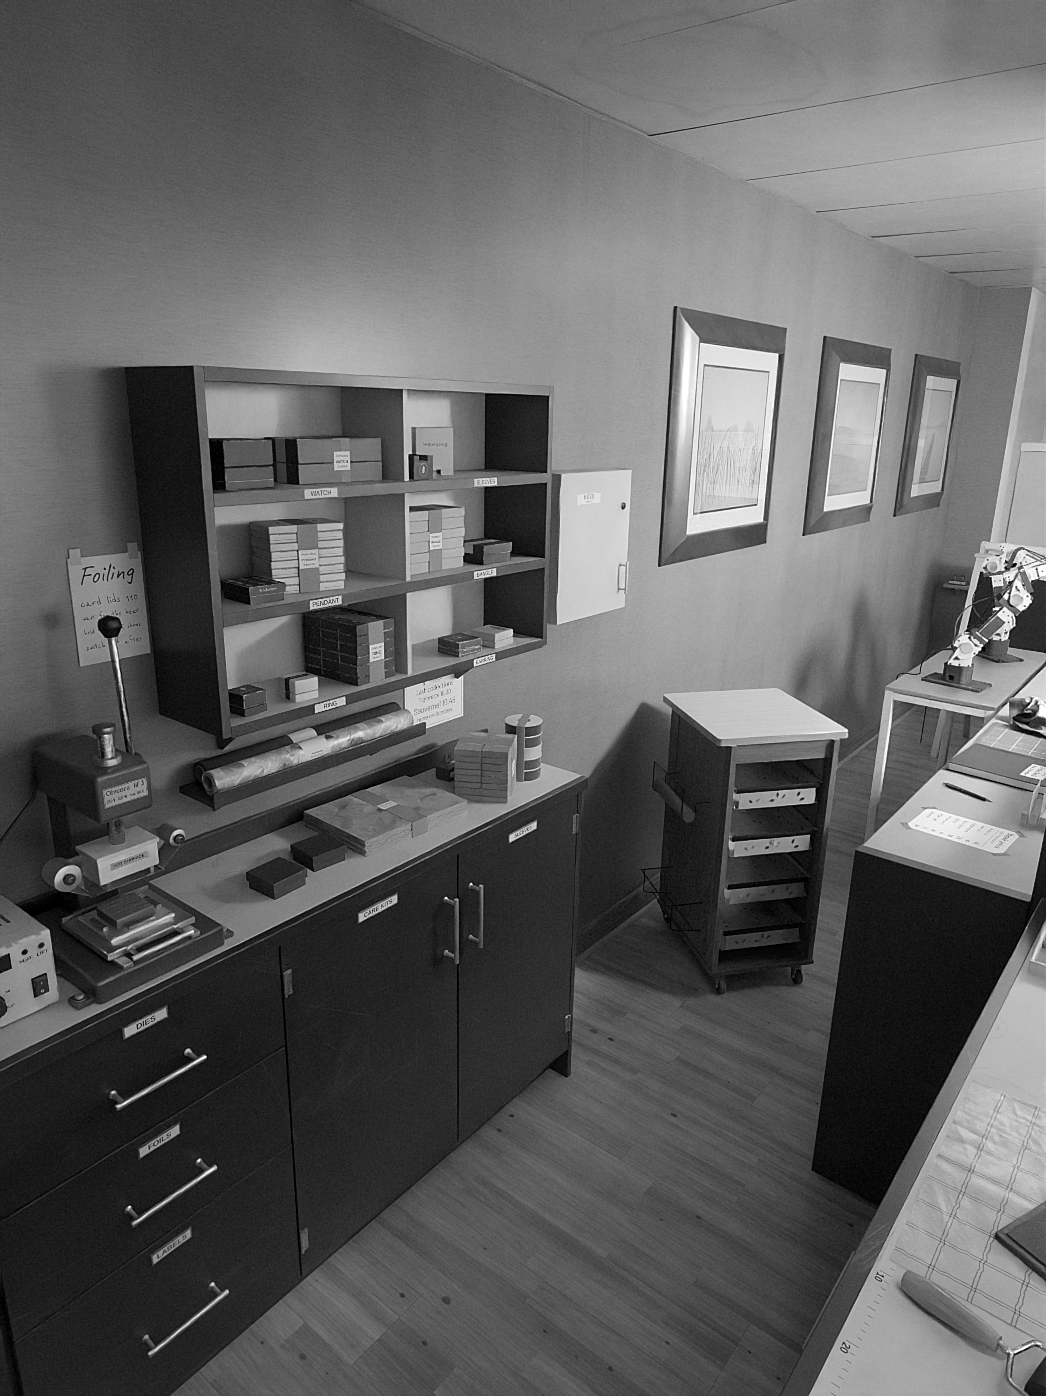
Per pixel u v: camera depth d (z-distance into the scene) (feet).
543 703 8.824
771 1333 6.104
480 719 8.117
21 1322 4.504
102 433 5.039
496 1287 6.384
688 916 10.122
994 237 12.497
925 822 7.151
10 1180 4.311
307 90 5.601
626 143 8.134
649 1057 8.700
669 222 8.894
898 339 14.450
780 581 12.692
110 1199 4.770
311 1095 5.798
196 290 5.299
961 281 16.368
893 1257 3.280
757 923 10.093
